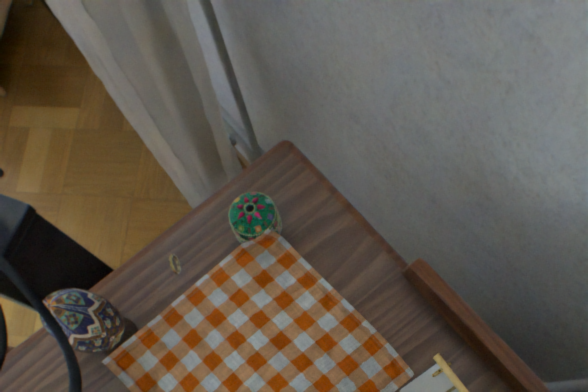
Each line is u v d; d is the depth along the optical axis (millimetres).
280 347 416
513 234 518
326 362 412
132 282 437
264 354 416
